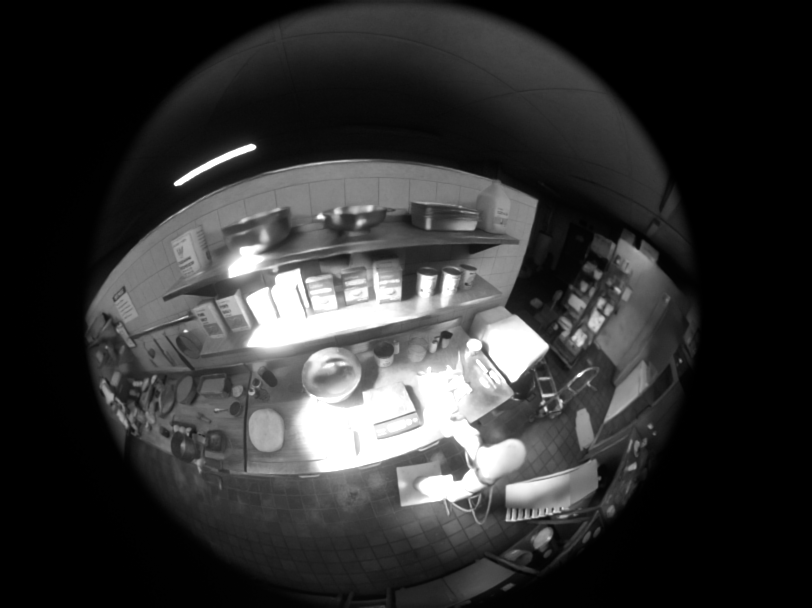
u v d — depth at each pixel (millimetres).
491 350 1270
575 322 2287
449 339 1229
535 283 4207
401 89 588
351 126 1229
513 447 276
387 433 772
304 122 951
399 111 953
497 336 1197
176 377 713
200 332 703
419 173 697
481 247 956
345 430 795
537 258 4523
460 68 280
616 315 1659
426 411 901
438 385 729
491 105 573
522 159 1539
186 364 679
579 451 828
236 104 278
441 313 1331
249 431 615
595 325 1675
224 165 1196
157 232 289
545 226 4383
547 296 3659
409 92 623
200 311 491
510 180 3058
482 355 1220
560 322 2469
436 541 538
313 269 815
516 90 298
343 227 530
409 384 1050
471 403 922
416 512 826
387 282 778
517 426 1405
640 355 784
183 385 650
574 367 1877
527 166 1610
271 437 617
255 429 622
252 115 497
